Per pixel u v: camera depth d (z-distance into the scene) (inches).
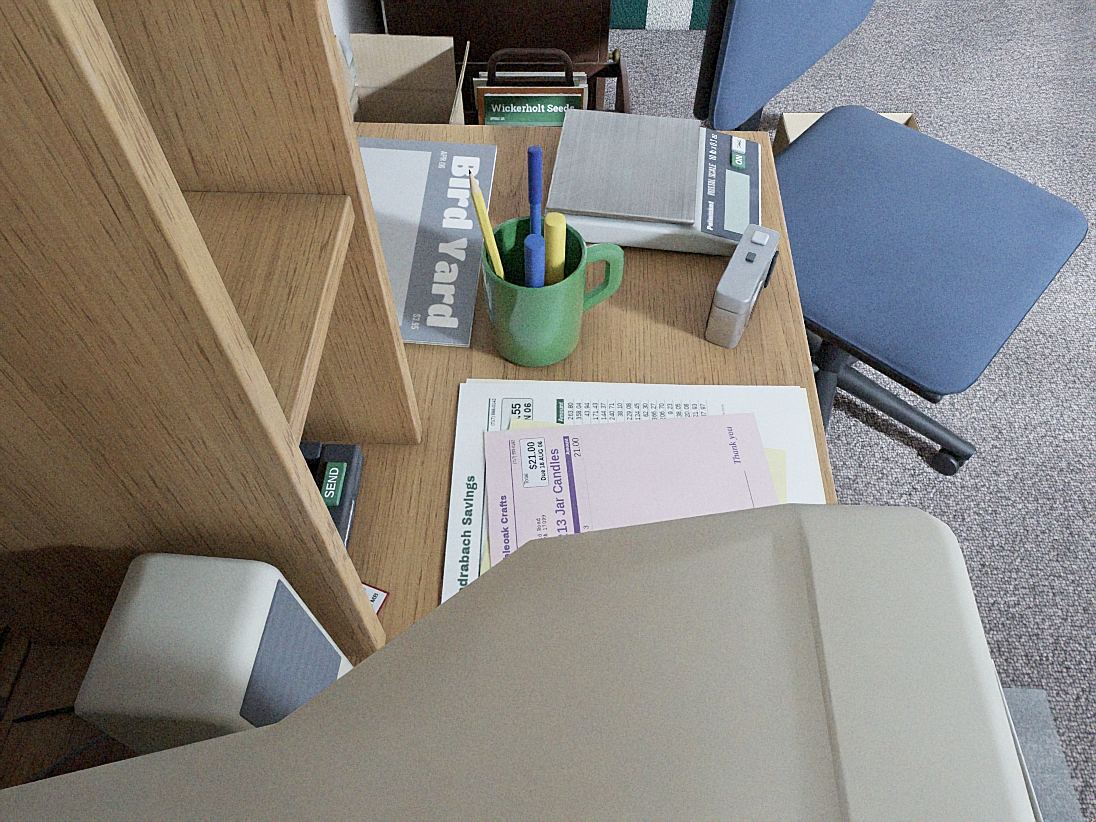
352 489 23.52
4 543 16.50
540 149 23.66
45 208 9.10
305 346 14.96
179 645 14.43
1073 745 48.15
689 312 28.50
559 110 62.79
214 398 12.02
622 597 5.31
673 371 27.01
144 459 13.55
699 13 86.78
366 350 21.63
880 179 48.47
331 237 16.56
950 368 41.33
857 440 60.16
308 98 15.45
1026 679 50.33
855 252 45.40
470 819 4.73
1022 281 44.76
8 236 9.47
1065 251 46.59
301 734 5.92
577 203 29.33
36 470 13.99
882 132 51.65
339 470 23.57
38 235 9.44
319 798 5.34
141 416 12.49
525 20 66.30
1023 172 77.05
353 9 63.14
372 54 51.87
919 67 86.57
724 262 29.86
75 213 9.14
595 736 4.83
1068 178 76.57
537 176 24.13
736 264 26.52
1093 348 65.06
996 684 4.94
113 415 12.49
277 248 16.38
